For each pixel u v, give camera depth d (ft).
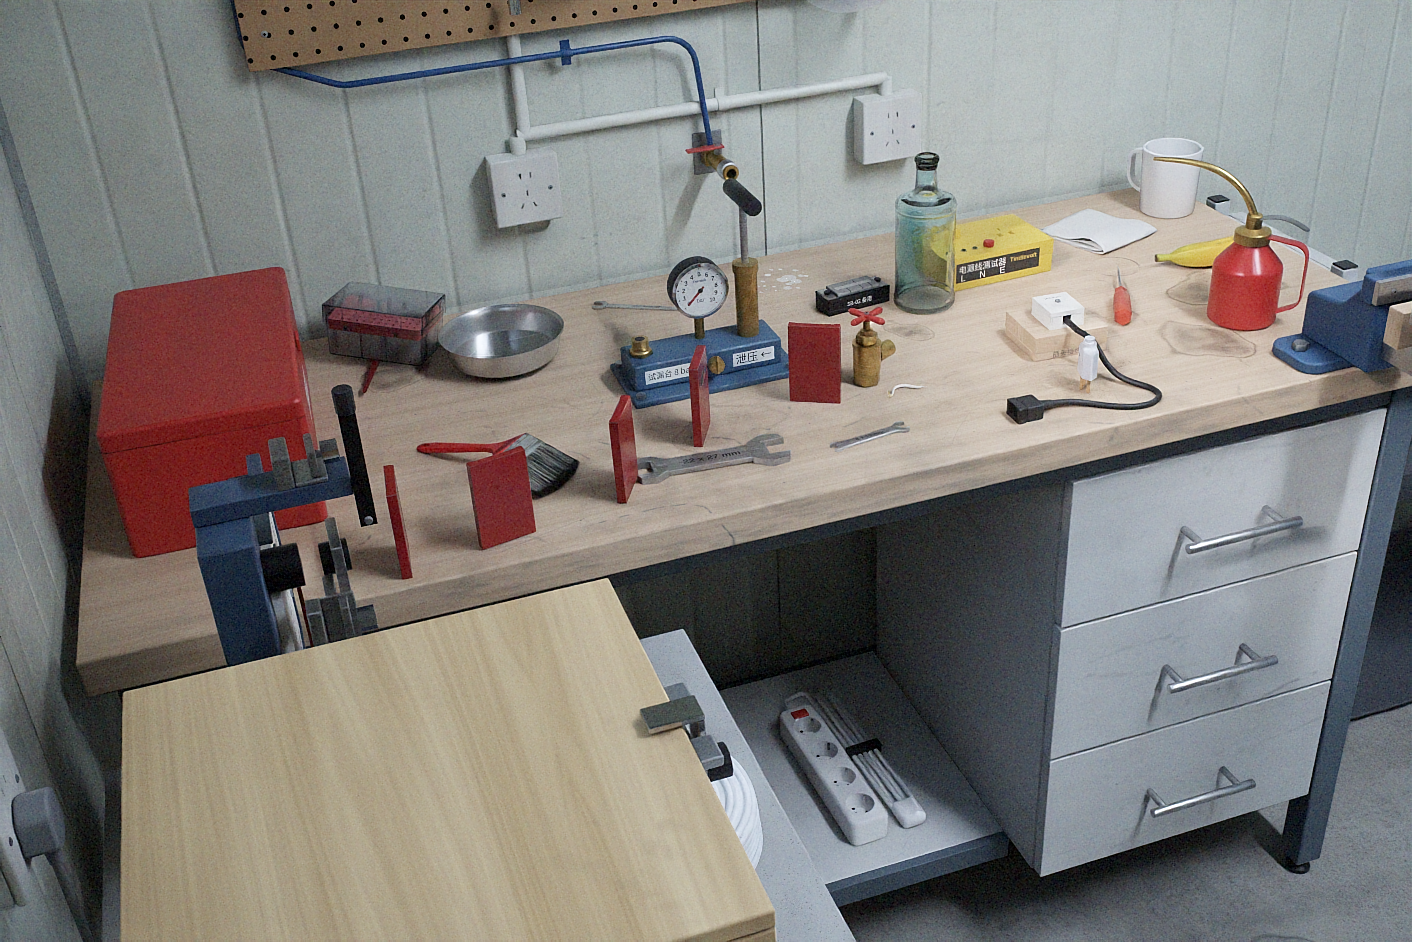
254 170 5.771
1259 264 5.530
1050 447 5.054
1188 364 5.450
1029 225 6.313
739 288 5.475
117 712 5.195
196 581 4.601
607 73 6.035
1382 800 7.319
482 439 5.279
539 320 5.921
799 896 3.777
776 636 7.759
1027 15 6.512
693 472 4.992
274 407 4.609
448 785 2.193
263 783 2.221
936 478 4.960
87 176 5.585
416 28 5.634
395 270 6.146
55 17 5.297
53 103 5.427
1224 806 6.495
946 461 4.955
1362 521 5.896
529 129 5.996
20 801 3.017
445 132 5.938
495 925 1.954
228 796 2.201
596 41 5.958
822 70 6.327
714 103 6.187
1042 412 5.144
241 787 2.216
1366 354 5.186
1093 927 6.743
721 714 4.409
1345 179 7.516
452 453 5.204
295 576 3.407
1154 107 6.948
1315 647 6.175
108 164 5.589
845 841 6.544
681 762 2.205
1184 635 5.881
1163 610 5.774
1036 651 5.874
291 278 6.023
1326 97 7.236
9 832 2.958
